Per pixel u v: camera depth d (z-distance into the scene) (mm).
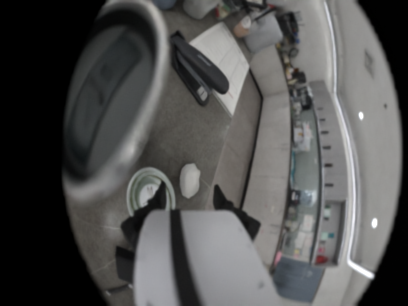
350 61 663
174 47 136
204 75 168
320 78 2043
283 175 1580
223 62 296
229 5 281
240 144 1929
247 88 2207
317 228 1302
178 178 193
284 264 1483
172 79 175
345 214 858
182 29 171
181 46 139
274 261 1053
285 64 2041
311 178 1874
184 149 206
